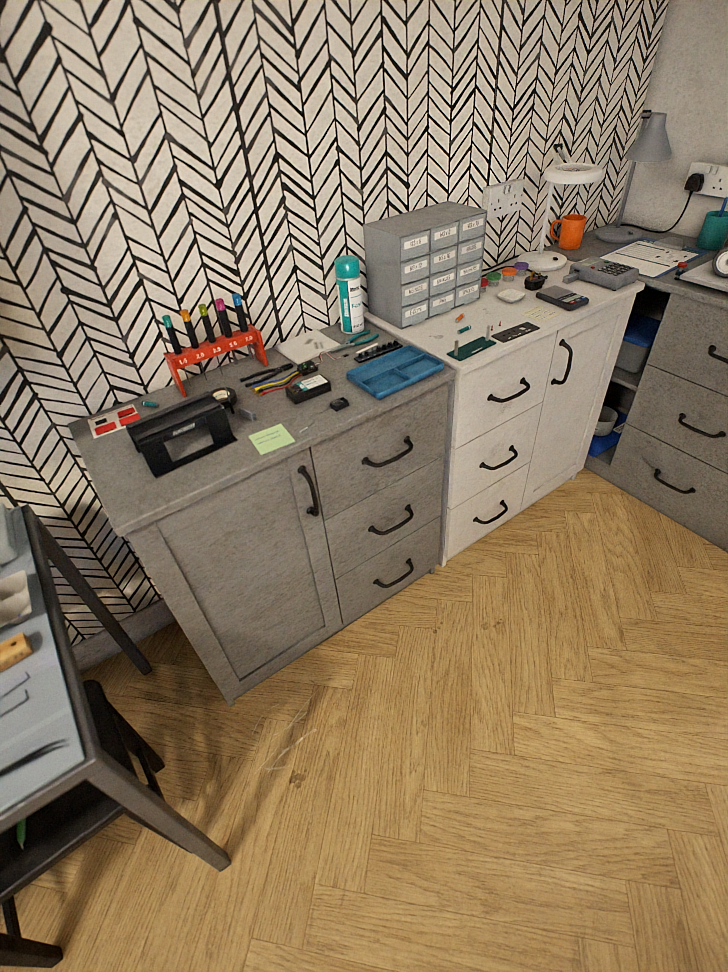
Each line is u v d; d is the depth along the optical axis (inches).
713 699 53.81
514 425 58.73
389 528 55.01
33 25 30.81
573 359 59.18
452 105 50.37
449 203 54.26
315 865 45.56
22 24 30.51
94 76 33.75
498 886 43.50
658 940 40.13
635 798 47.61
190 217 41.95
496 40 49.33
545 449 67.55
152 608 62.60
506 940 40.86
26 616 32.54
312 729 54.60
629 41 59.19
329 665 59.99
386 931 41.83
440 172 53.78
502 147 56.76
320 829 47.63
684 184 66.63
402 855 45.66
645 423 68.17
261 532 43.92
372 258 51.88
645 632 60.16
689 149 64.41
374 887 44.08
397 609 65.07
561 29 52.93
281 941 41.81
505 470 63.40
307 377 47.36
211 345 45.62
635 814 46.65
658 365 63.03
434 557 64.95
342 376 47.04
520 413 58.29
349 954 40.92
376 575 58.79
